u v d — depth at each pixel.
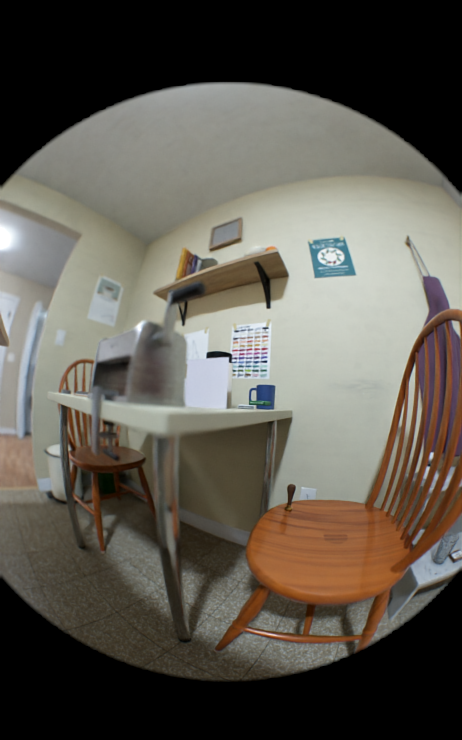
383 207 0.609
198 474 1.018
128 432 1.383
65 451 0.588
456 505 0.102
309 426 0.777
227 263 0.852
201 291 0.280
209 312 1.122
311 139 0.489
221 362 0.497
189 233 1.380
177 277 0.999
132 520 0.916
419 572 0.166
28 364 2.068
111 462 0.780
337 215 0.772
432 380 0.510
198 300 1.183
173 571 0.244
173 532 0.260
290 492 0.495
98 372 0.353
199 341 1.127
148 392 0.291
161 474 0.268
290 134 0.491
